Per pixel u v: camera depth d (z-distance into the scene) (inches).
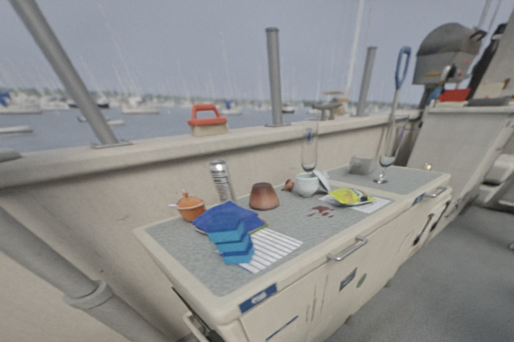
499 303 45.61
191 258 16.92
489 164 56.44
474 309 44.57
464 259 58.10
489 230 69.86
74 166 18.08
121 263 25.97
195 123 23.92
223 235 13.76
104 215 22.11
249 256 15.65
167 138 24.48
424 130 47.09
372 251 27.22
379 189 28.09
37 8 14.48
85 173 18.86
